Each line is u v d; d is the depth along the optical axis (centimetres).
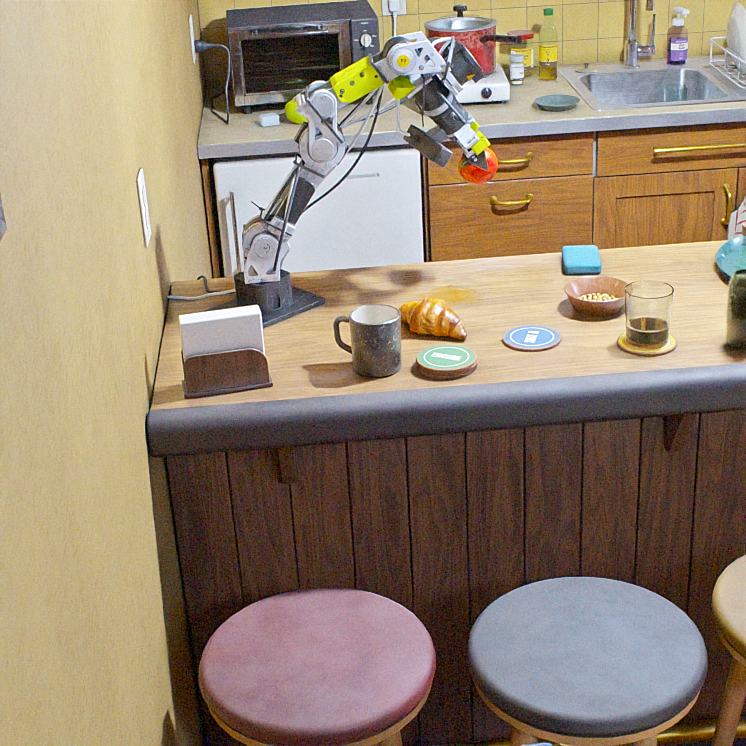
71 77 156.1
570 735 176.5
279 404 200.1
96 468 152.7
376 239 357.6
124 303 186.6
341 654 188.7
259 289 229.6
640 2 395.7
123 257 189.2
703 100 356.0
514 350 215.8
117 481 167.5
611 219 363.6
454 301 235.4
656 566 234.3
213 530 224.4
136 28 226.9
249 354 205.3
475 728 247.1
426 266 251.4
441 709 244.6
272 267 234.2
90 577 143.3
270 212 224.9
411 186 351.9
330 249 357.9
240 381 206.9
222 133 351.4
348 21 356.8
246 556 227.1
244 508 223.0
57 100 145.7
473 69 219.5
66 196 146.9
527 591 200.6
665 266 245.2
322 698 180.3
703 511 230.0
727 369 202.9
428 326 220.5
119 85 199.0
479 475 223.6
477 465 222.7
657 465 225.3
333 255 358.7
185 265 285.1
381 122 353.0
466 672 241.3
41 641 116.8
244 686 183.6
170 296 243.3
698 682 181.0
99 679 143.6
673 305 228.9
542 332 220.0
